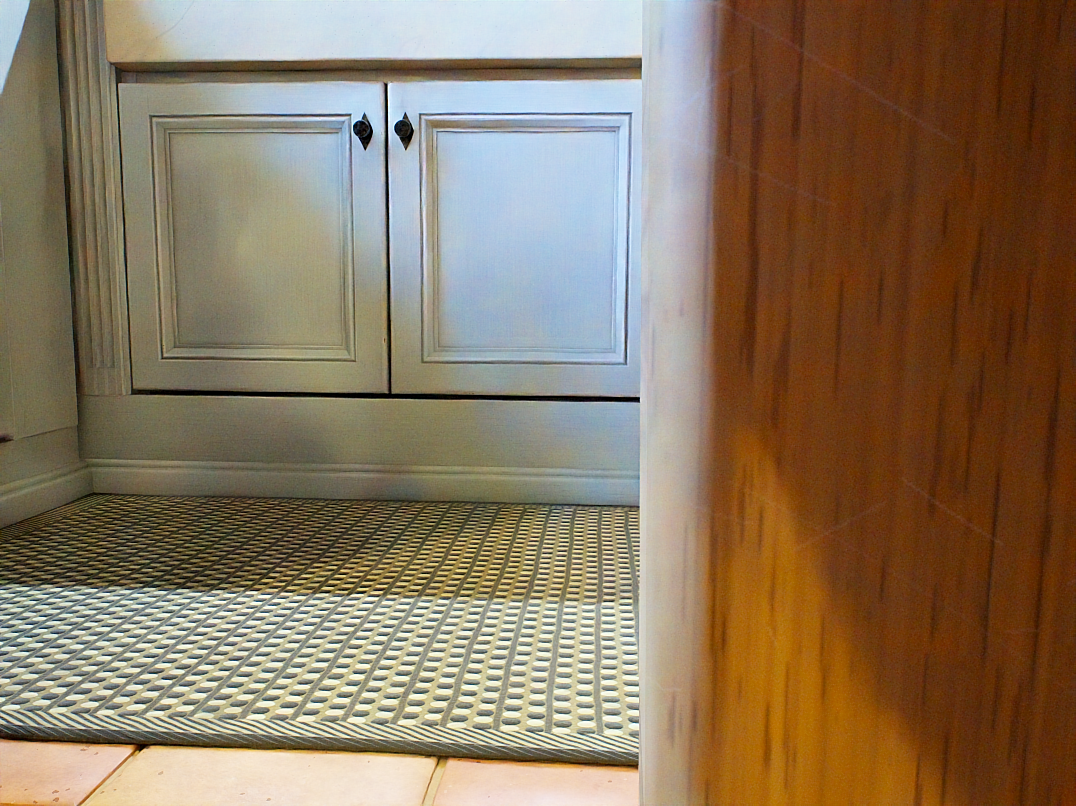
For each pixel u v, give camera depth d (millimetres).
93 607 894
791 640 95
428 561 1063
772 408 92
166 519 1257
